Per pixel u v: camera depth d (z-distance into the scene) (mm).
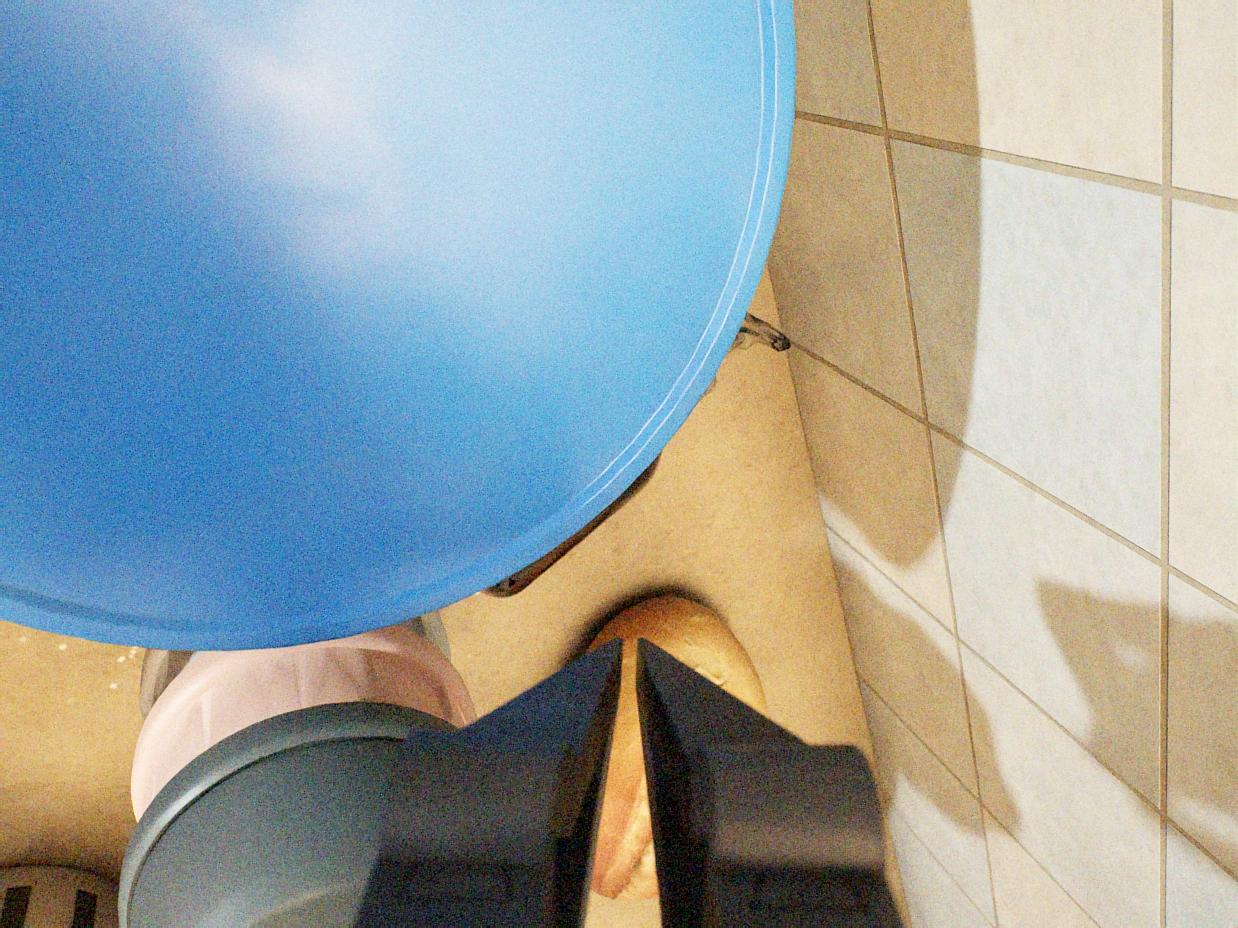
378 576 211
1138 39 195
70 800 393
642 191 197
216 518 193
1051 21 213
